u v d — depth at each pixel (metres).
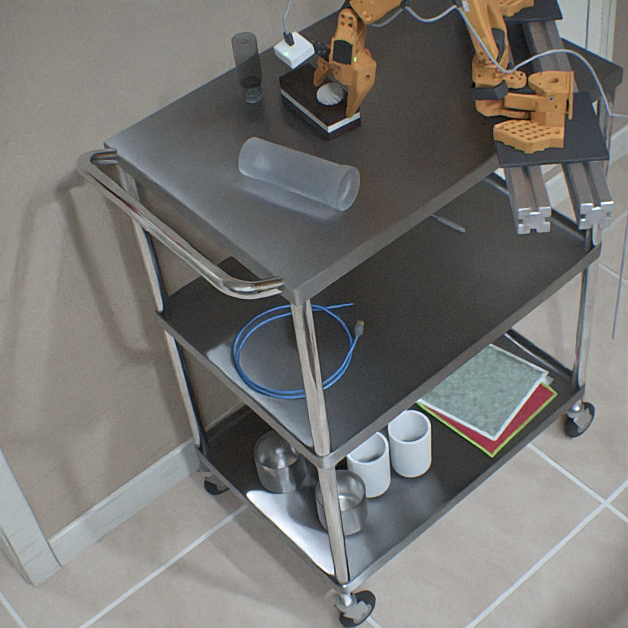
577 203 1.333
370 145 1.492
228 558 2.076
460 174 1.434
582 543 2.016
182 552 2.096
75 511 2.056
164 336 1.837
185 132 1.554
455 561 2.021
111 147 1.550
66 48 1.522
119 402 1.982
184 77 1.693
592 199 1.328
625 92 2.597
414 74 1.591
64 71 1.541
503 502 2.095
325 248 1.367
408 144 1.485
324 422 1.521
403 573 2.016
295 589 2.017
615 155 2.695
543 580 1.974
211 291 1.842
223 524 2.130
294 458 2.021
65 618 2.020
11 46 1.461
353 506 1.942
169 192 1.470
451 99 1.543
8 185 1.579
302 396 1.669
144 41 1.606
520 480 2.124
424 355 1.702
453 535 2.059
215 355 1.746
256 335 1.766
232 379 1.685
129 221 1.774
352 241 1.370
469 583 1.987
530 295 1.763
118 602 2.036
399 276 1.821
